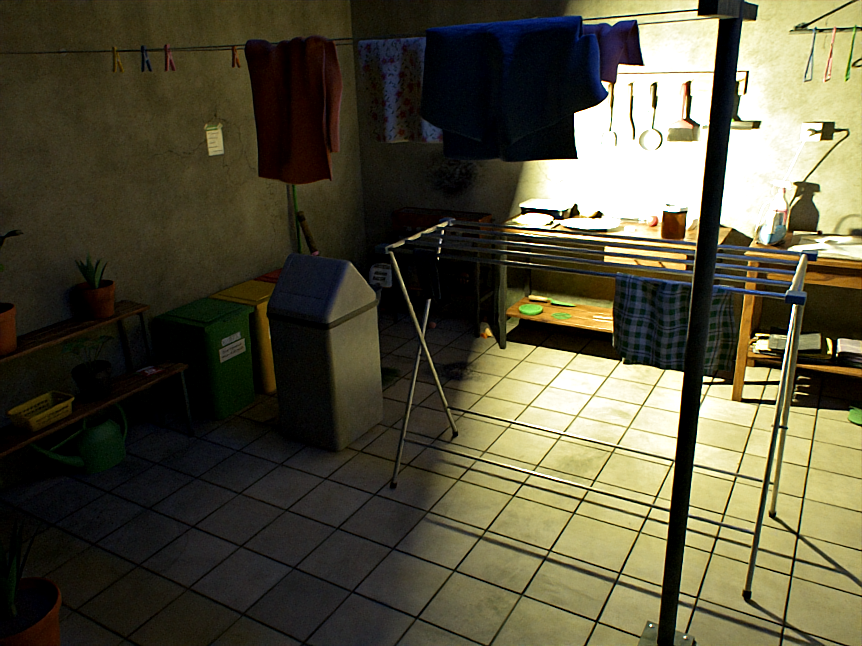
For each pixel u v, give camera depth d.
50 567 2.534
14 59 2.801
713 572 2.398
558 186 4.208
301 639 2.181
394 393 3.754
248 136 3.935
